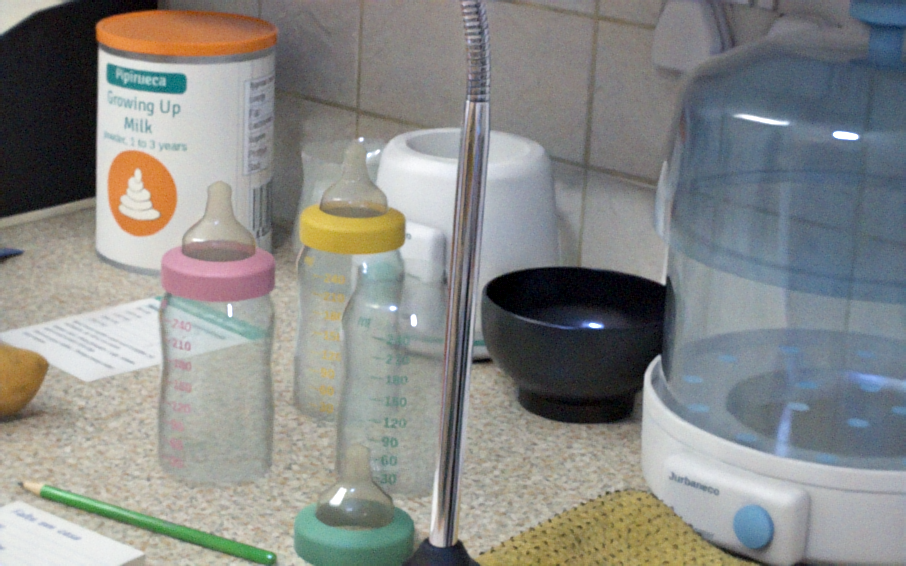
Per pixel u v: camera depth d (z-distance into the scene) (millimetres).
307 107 1514
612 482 1105
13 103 1487
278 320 1338
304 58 1507
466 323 810
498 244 1253
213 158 1396
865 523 984
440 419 824
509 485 1094
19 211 1516
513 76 1381
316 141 1515
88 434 1133
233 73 1386
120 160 1405
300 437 1145
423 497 1074
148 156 1393
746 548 994
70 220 1538
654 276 1337
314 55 1500
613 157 1340
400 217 1150
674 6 1246
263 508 1050
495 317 1171
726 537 1001
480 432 1166
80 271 1418
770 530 979
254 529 1024
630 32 1311
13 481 1064
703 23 1236
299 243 1508
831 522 987
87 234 1504
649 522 973
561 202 1376
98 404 1177
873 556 990
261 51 1403
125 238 1418
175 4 1588
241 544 991
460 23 1403
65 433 1132
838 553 991
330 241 1129
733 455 1002
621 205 1343
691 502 1011
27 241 1480
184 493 1062
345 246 1128
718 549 1027
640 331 1148
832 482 980
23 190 1514
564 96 1357
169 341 1054
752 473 998
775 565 966
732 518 996
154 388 1207
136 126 1390
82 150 1550
